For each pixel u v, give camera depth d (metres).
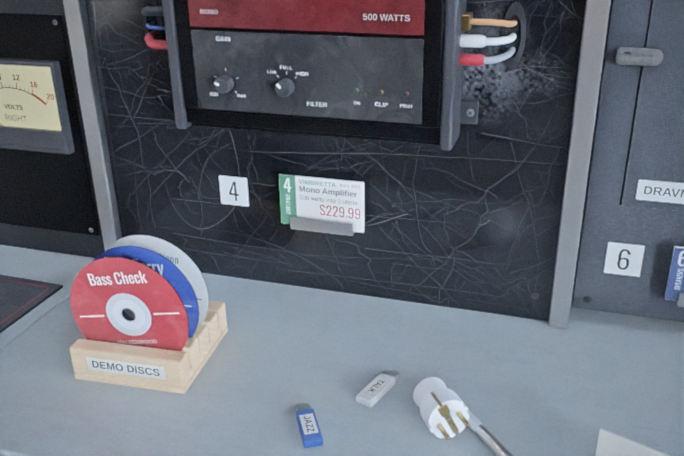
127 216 0.916
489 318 0.813
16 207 0.958
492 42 0.670
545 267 0.779
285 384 0.712
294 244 0.860
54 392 0.706
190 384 0.712
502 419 0.660
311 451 0.627
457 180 0.769
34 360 0.754
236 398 0.693
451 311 0.827
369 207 0.812
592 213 0.741
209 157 0.846
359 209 0.799
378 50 0.681
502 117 0.728
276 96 0.730
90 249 0.955
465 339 0.776
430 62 0.672
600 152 0.714
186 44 0.737
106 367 0.709
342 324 0.807
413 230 0.807
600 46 0.664
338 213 0.809
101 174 0.886
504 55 0.681
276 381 0.716
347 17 0.676
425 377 0.718
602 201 0.733
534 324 0.800
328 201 0.807
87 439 0.645
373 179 0.796
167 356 0.694
